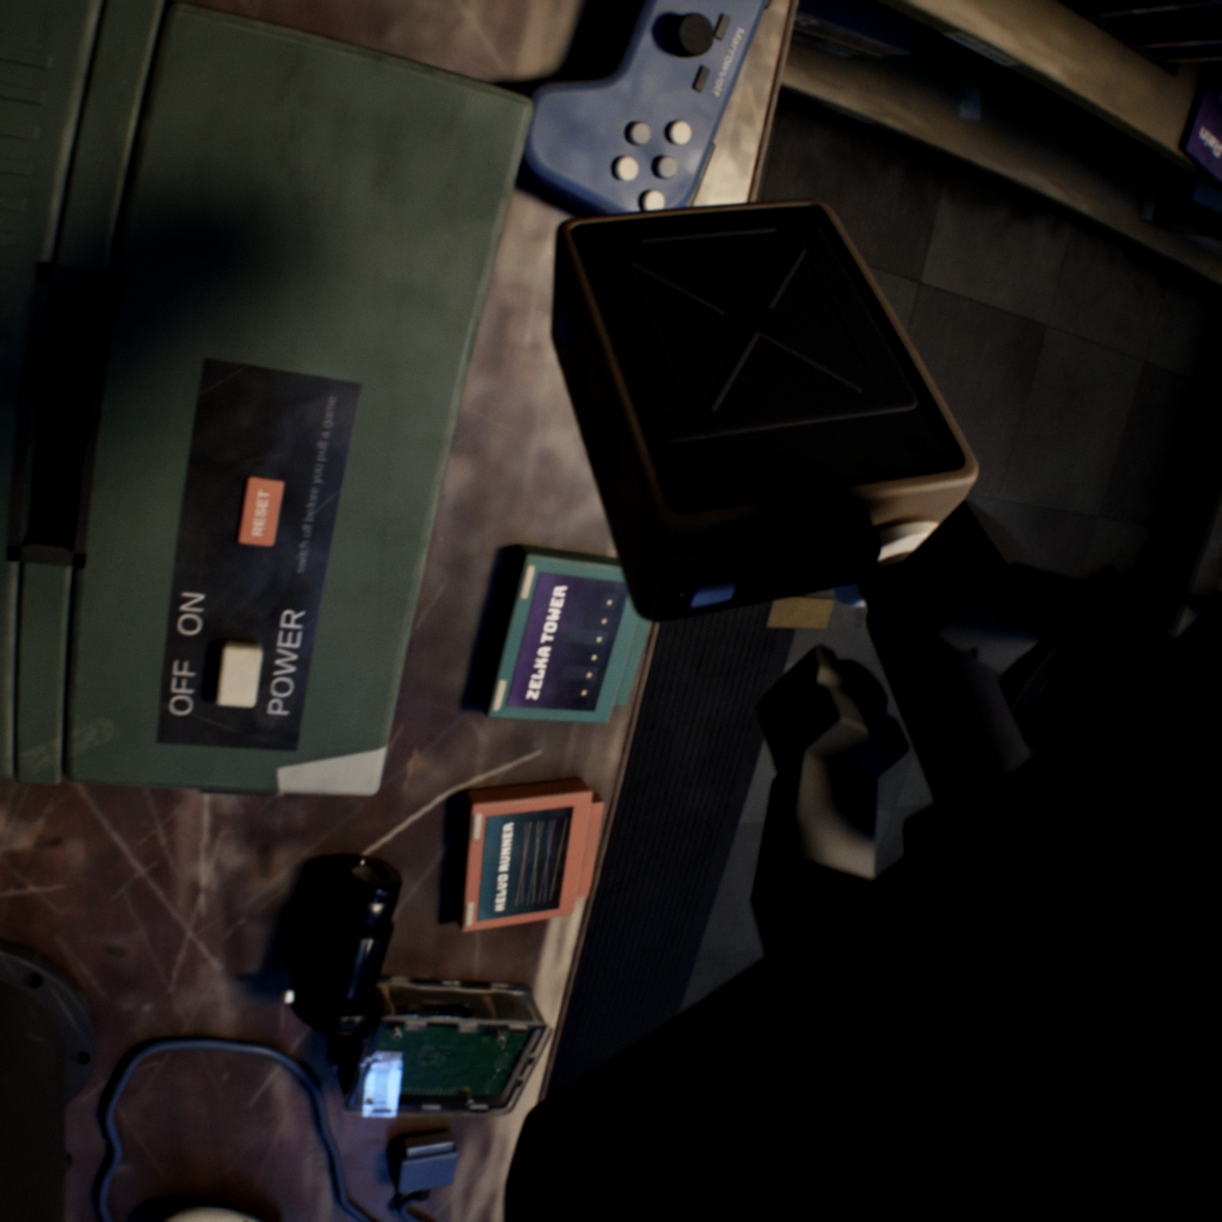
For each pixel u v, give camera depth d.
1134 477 1.713
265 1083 0.468
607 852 1.519
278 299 0.271
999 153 1.148
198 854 0.400
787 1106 0.112
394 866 0.445
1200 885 0.080
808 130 1.169
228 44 0.235
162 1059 0.435
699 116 0.334
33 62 0.214
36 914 0.378
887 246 1.288
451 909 0.470
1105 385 1.581
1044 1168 0.084
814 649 0.153
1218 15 0.649
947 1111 0.085
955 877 0.102
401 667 0.338
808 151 1.182
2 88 0.214
